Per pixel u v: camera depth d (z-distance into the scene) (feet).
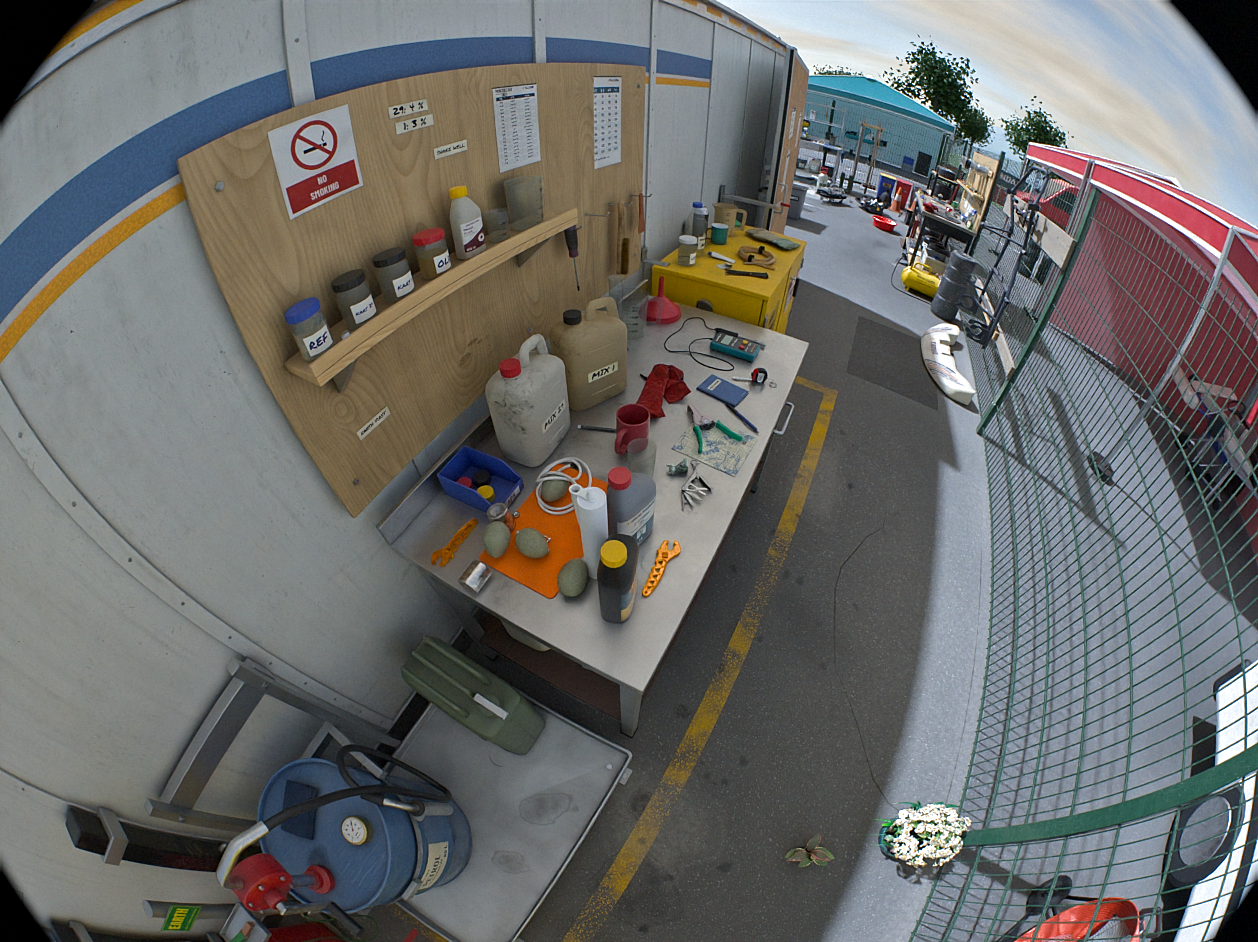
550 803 3.952
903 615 5.626
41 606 0.777
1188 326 7.858
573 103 2.860
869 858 3.625
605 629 2.809
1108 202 7.862
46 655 0.772
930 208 10.791
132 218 0.825
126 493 1.305
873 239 15.973
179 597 1.723
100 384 1.013
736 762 4.524
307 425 2.256
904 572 6.064
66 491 0.922
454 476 3.470
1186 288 7.014
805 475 7.220
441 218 2.474
